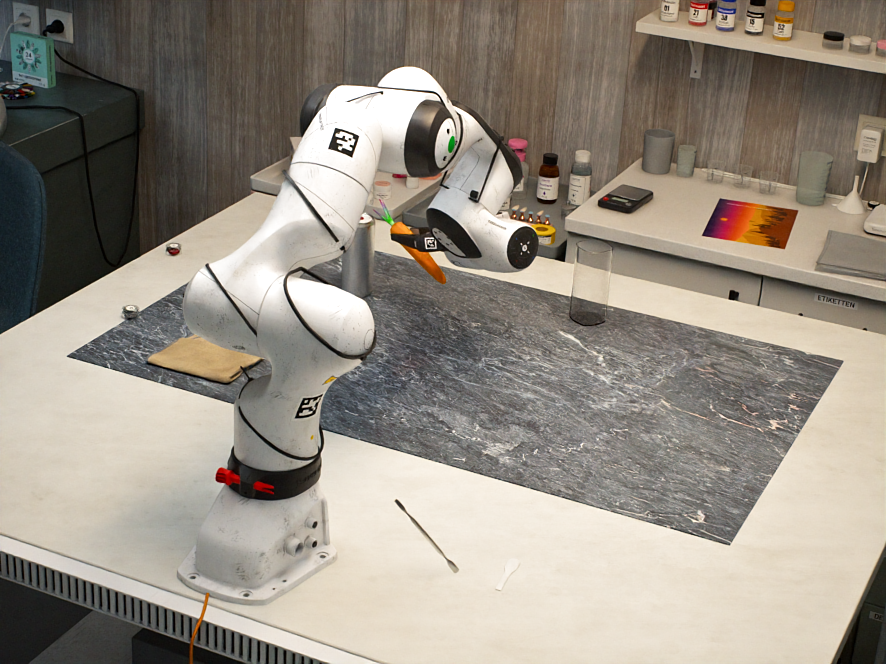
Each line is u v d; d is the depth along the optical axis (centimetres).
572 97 385.1
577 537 230.2
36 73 436.0
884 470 252.0
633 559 225.9
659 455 252.0
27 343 276.2
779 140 366.5
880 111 354.3
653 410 265.3
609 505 237.9
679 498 240.7
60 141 412.2
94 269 442.6
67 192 424.1
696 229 341.0
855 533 235.0
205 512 231.2
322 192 210.5
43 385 263.0
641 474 246.5
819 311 327.9
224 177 438.3
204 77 429.5
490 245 260.6
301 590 215.2
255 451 213.8
